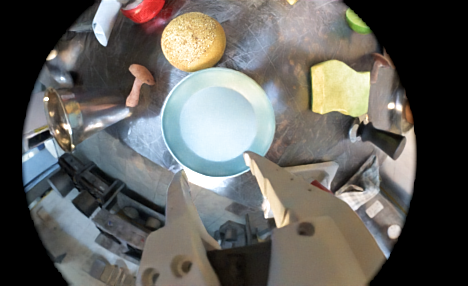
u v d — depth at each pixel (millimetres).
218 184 214
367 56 67
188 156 171
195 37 79
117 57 106
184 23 70
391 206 292
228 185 214
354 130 125
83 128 75
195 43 82
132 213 1576
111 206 1477
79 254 679
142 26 86
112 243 1124
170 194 64
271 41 97
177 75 126
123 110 136
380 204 360
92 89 82
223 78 115
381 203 366
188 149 171
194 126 155
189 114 146
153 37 97
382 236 250
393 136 59
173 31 74
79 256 661
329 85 91
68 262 484
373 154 152
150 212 1516
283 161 180
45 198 690
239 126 151
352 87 84
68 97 52
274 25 84
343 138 147
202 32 76
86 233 956
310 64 103
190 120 151
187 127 156
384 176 493
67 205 966
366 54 66
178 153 162
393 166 324
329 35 74
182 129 158
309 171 167
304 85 119
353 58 79
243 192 221
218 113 144
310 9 60
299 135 155
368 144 143
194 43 81
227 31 95
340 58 86
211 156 177
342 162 172
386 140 69
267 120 133
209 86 127
